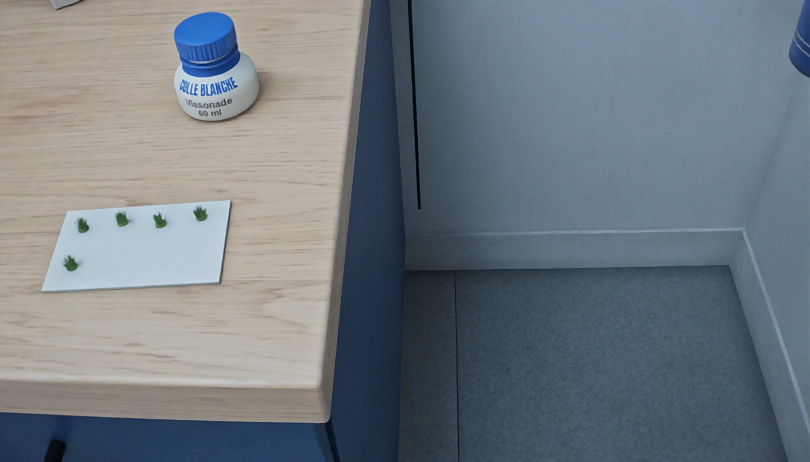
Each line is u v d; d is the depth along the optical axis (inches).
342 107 18.34
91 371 13.58
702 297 50.74
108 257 15.35
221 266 15.07
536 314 50.70
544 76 42.37
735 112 43.46
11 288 15.02
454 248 52.07
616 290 51.63
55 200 16.73
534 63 41.79
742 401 45.15
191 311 14.42
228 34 17.23
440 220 50.63
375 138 29.64
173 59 20.20
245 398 13.58
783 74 41.41
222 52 17.33
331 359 14.49
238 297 14.60
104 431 16.41
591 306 50.86
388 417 34.15
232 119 18.28
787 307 43.37
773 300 45.40
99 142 18.02
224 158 17.34
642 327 49.43
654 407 45.37
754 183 47.31
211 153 17.48
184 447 16.72
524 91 43.14
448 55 41.66
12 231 16.14
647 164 46.58
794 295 42.43
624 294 51.35
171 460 17.22
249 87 18.11
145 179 17.02
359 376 22.86
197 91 17.65
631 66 41.62
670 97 42.96
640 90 42.72
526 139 45.59
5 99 19.52
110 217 16.14
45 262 15.47
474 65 42.05
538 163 46.87
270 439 16.25
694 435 43.88
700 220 49.82
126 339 14.04
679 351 47.96
